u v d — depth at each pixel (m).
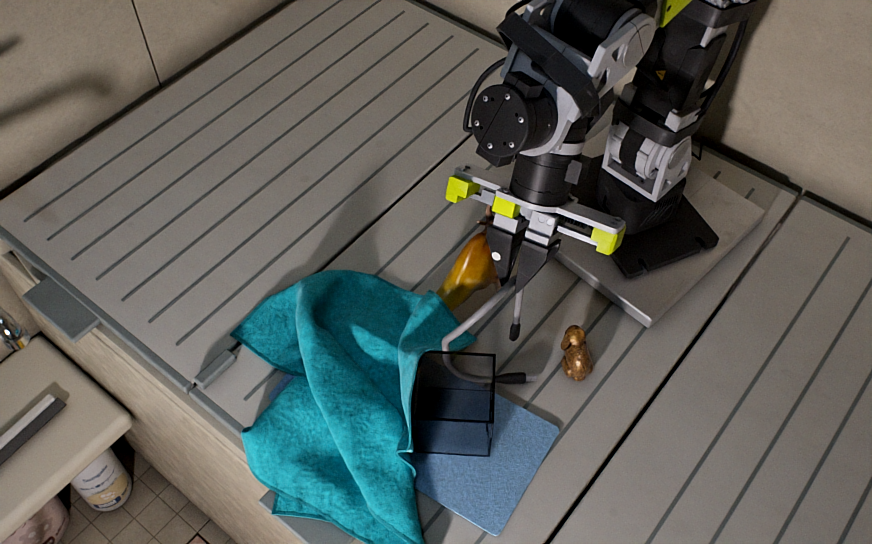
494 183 0.777
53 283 1.001
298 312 0.922
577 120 0.717
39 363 1.240
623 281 0.981
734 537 0.821
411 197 1.082
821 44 0.956
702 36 0.820
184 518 1.410
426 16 1.305
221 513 1.274
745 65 1.036
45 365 1.238
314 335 0.904
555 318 0.972
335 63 1.238
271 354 0.939
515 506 0.835
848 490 0.849
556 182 0.741
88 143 1.139
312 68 1.232
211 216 1.062
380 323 0.955
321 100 1.191
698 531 0.824
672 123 0.878
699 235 1.011
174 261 1.019
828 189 1.073
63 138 1.134
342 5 1.321
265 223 1.055
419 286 0.998
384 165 1.115
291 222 1.057
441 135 1.149
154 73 1.203
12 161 1.088
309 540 0.819
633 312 0.965
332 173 1.107
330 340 0.917
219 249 1.031
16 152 1.086
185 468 1.217
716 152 1.131
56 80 1.079
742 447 0.877
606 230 0.737
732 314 0.976
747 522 0.829
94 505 1.391
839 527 0.827
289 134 1.150
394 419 0.867
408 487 0.834
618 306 0.982
